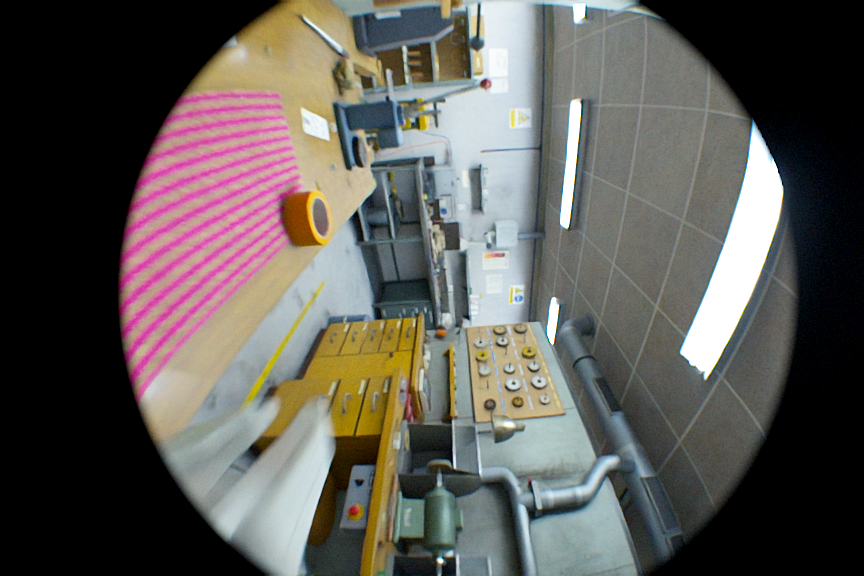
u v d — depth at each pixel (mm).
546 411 2097
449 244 4327
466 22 2880
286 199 535
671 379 1740
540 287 4664
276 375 1818
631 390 2223
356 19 1264
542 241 4325
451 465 1529
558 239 3669
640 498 1534
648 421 1995
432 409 2206
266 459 70
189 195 311
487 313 5032
